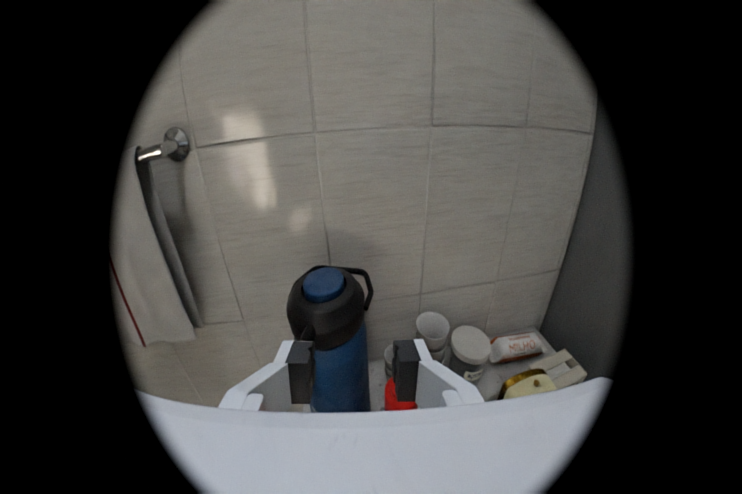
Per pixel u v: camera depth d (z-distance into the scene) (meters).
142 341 0.370
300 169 0.392
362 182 0.418
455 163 0.431
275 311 0.496
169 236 0.346
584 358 0.517
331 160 0.395
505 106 0.402
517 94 0.396
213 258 0.426
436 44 0.347
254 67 0.321
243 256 0.435
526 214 0.503
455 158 0.427
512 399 0.065
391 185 0.429
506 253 0.537
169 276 0.341
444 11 0.328
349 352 0.355
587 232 0.499
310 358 0.099
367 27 0.324
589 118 0.433
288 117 0.357
